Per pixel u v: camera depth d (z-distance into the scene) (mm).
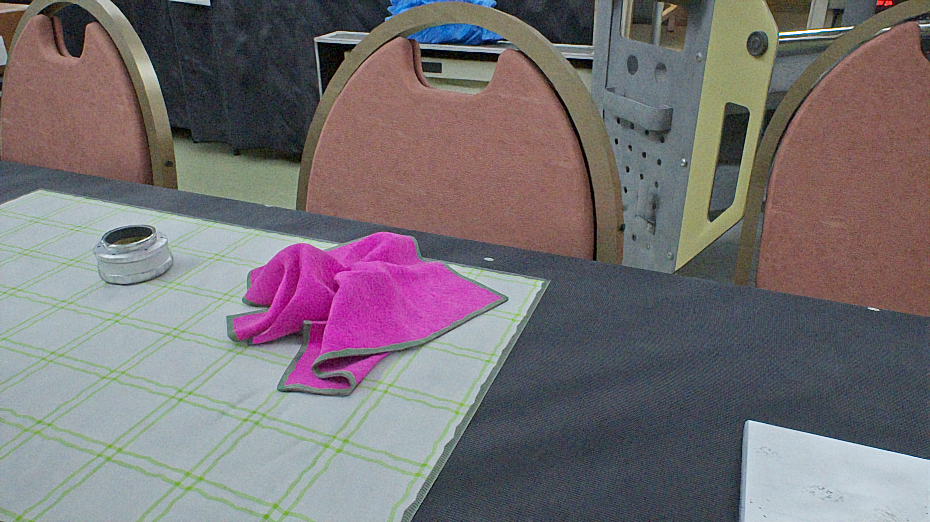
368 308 475
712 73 1065
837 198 865
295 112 2919
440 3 690
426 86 730
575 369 455
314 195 811
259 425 405
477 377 446
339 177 785
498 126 665
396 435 397
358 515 345
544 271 578
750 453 365
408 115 719
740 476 368
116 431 401
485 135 674
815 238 884
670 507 349
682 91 1141
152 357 468
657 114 1170
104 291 550
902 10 809
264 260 598
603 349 476
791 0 6073
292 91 2878
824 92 848
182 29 2930
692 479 367
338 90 779
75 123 868
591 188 649
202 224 668
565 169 635
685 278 561
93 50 818
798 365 458
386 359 465
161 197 731
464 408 419
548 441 393
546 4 2328
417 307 519
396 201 747
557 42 2377
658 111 1167
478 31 2279
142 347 479
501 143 666
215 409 419
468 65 2345
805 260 894
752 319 509
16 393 433
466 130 685
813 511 330
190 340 486
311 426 404
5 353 473
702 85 1090
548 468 374
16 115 952
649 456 382
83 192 747
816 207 877
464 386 438
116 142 822
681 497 355
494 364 459
